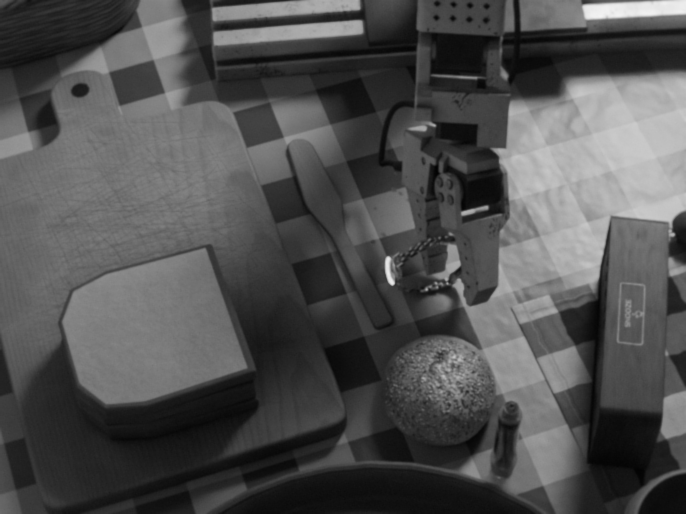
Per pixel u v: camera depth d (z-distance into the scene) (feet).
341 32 3.676
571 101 3.717
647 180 3.584
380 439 3.237
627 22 3.699
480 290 3.268
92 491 3.122
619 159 3.619
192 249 3.265
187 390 3.081
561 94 3.730
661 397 3.010
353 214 3.549
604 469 3.181
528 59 3.792
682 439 3.213
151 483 3.141
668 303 3.396
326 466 3.124
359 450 3.224
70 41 3.796
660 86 3.738
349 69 3.771
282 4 3.730
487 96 3.164
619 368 3.049
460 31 3.104
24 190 3.539
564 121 3.684
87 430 3.198
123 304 3.194
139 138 3.612
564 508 3.140
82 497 3.115
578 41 3.751
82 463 3.157
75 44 3.814
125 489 3.129
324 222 3.521
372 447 3.228
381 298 3.409
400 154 3.640
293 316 3.338
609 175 3.595
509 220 3.532
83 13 3.716
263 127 3.692
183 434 3.189
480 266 3.256
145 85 3.775
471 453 3.215
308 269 3.471
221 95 3.750
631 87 3.738
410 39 3.635
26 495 3.182
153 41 3.853
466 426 3.168
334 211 3.537
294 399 3.228
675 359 3.319
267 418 3.205
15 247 3.453
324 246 3.503
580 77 3.758
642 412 2.994
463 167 3.186
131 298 3.201
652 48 3.787
